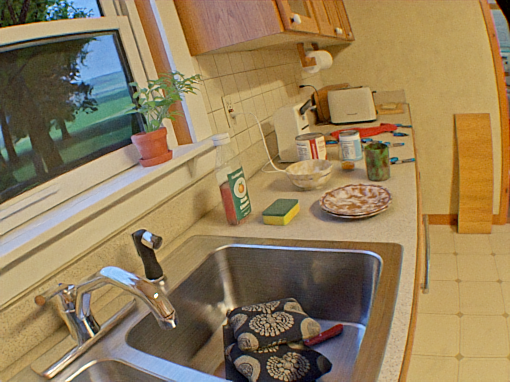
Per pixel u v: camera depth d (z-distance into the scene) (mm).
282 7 797
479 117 1468
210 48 966
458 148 1643
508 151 1388
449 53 1466
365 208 726
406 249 543
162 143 853
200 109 1024
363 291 615
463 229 1729
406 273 484
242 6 839
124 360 523
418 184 762
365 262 595
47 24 715
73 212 663
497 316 1032
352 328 642
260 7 810
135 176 807
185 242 881
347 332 637
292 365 534
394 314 416
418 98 1764
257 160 1291
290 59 1690
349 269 625
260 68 1384
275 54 1529
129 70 932
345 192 825
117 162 892
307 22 957
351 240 648
